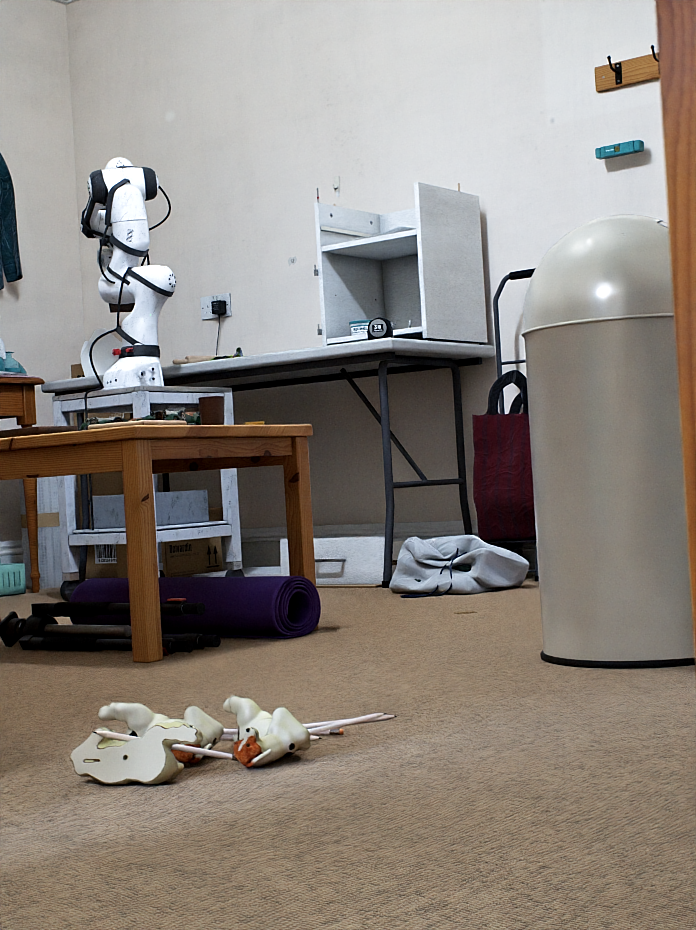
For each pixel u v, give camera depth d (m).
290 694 2.210
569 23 4.493
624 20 4.383
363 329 4.568
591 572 2.306
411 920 1.048
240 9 5.280
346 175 5.015
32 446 2.890
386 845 1.266
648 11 4.336
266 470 5.262
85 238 5.789
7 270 5.425
